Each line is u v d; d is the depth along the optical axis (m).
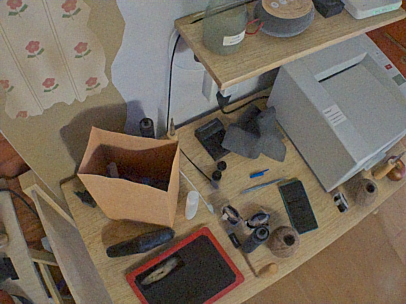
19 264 0.720
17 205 1.003
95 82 0.704
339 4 0.702
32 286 0.700
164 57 0.762
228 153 1.014
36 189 0.823
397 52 1.209
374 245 1.649
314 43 0.673
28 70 0.566
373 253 1.628
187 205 0.826
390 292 1.527
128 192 0.689
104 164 0.815
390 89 0.944
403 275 1.571
